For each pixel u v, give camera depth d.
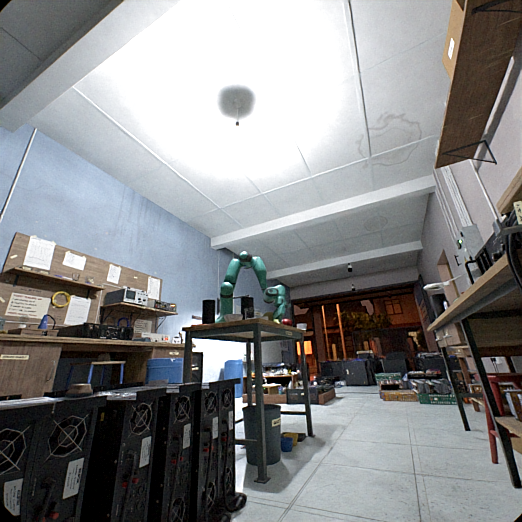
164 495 0.887
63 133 2.973
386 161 3.664
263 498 1.163
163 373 2.472
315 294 9.089
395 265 7.915
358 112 2.908
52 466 0.644
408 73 2.534
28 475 0.584
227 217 4.862
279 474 1.399
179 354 3.170
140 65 2.346
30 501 0.590
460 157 2.260
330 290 8.899
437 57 2.413
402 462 1.477
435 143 3.395
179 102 2.692
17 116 2.528
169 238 4.466
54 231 2.853
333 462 1.523
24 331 2.017
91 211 3.286
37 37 2.110
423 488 1.182
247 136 3.145
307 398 2.158
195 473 1.005
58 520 0.627
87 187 3.304
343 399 3.828
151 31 2.116
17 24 2.008
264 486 1.274
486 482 1.198
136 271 3.693
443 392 3.139
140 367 2.834
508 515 0.907
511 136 1.842
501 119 1.914
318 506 1.079
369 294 10.802
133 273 3.640
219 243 5.451
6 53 2.196
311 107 2.822
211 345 4.881
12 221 2.537
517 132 1.767
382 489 1.191
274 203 4.511
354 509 1.045
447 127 2.065
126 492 0.734
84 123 2.865
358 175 3.920
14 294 2.418
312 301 11.225
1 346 1.756
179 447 0.934
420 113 2.960
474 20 1.406
